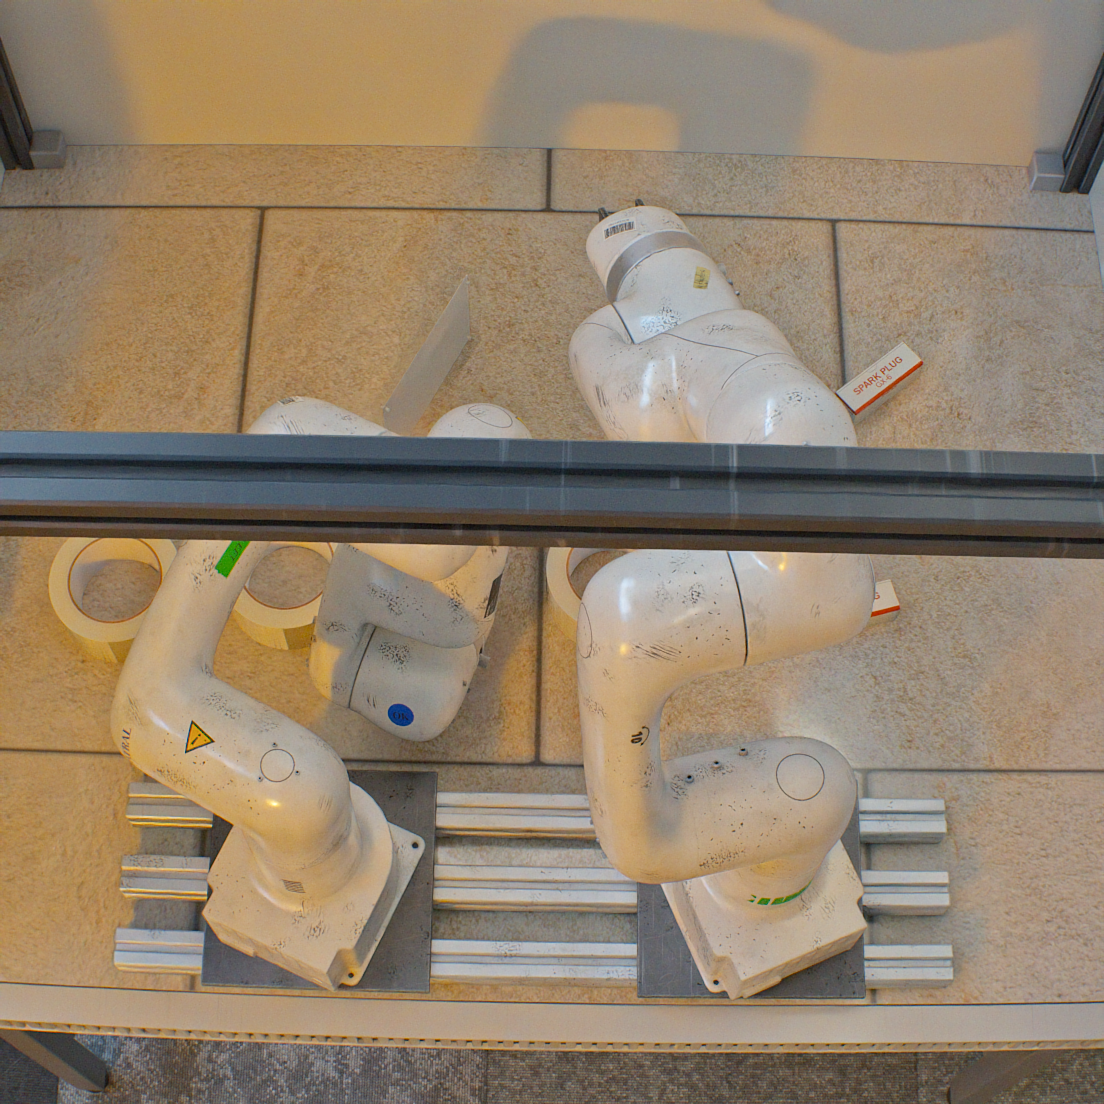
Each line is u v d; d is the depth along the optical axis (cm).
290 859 126.5
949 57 165.9
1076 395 170.2
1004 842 152.8
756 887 132.9
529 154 179.8
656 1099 212.6
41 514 66.9
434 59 167.9
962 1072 205.7
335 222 176.2
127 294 172.6
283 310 172.1
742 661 108.6
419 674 142.4
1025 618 161.0
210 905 138.1
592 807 119.8
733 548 68.7
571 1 160.4
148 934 145.2
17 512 66.7
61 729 155.1
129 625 153.9
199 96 172.7
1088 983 148.0
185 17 162.3
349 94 172.6
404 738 145.1
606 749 112.6
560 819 149.8
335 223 176.1
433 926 149.1
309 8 161.4
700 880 139.7
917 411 169.1
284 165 178.8
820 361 171.0
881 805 150.8
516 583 161.4
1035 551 68.6
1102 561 163.4
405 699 142.3
